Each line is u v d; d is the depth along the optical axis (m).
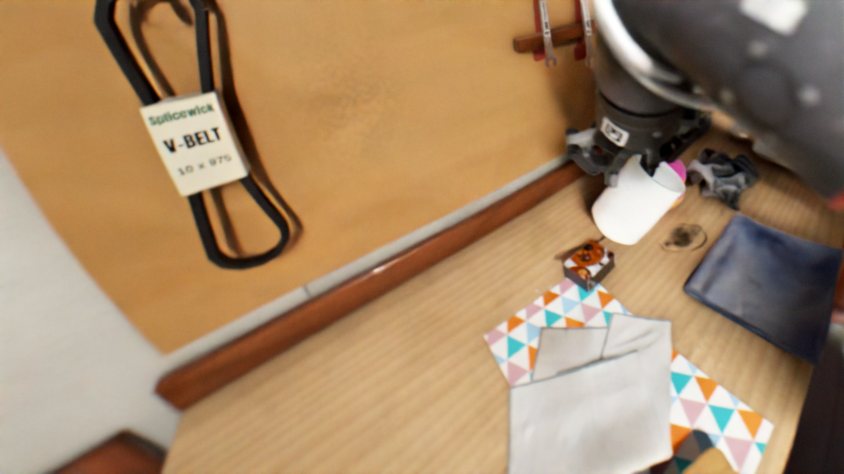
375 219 0.267
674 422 0.180
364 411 0.138
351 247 0.237
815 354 0.235
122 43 0.089
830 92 0.084
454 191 0.364
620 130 0.216
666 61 0.175
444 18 0.356
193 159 0.119
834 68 0.085
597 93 0.224
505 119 0.442
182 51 0.128
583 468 0.136
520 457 0.139
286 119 0.198
